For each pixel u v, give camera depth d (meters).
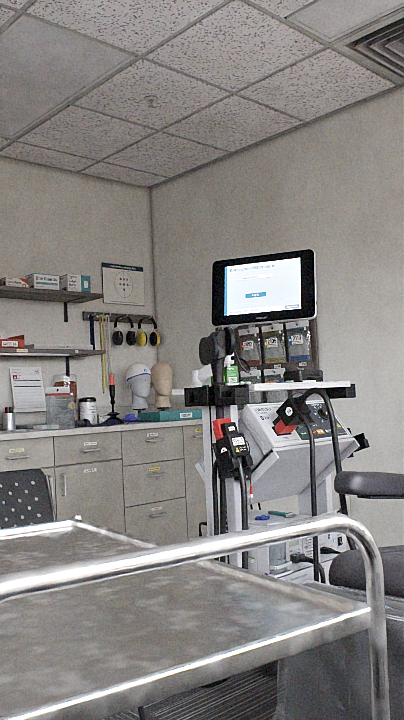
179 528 4.160
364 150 3.611
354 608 0.846
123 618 0.880
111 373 4.203
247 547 0.717
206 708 2.195
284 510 4.016
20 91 3.310
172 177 4.756
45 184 4.363
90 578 0.612
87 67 3.108
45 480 2.350
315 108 3.669
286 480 2.824
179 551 0.669
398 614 1.463
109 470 3.837
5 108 3.493
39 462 3.536
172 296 4.777
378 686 0.820
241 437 2.473
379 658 0.821
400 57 3.155
